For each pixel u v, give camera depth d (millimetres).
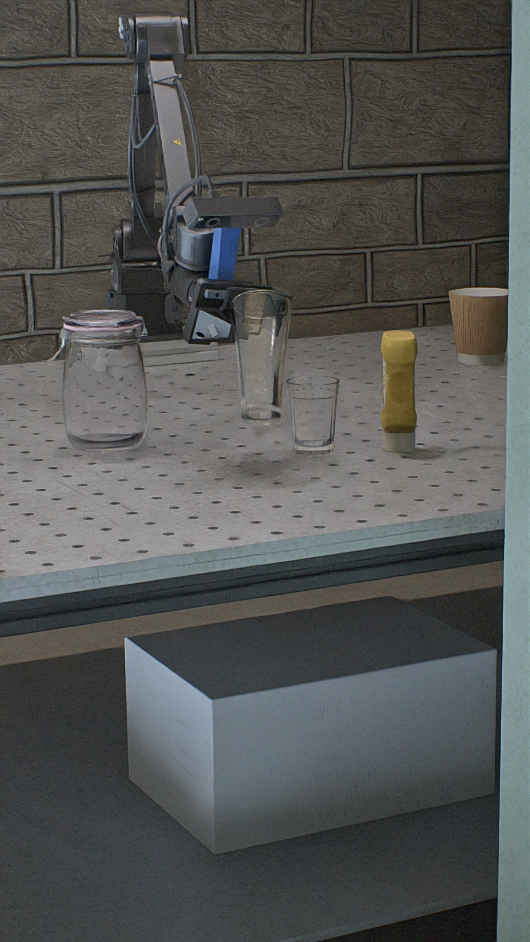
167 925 2170
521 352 1909
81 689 2960
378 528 2019
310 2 4286
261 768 2361
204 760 2349
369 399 2711
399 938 2645
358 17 4349
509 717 2006
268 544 1963
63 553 1926
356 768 2425
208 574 1951
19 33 3994
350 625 2593
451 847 2369
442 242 4570
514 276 1904
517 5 1846
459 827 2428
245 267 4344
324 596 4259
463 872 2298
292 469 2287
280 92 4297
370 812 2448
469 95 4524
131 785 2579
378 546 2024
